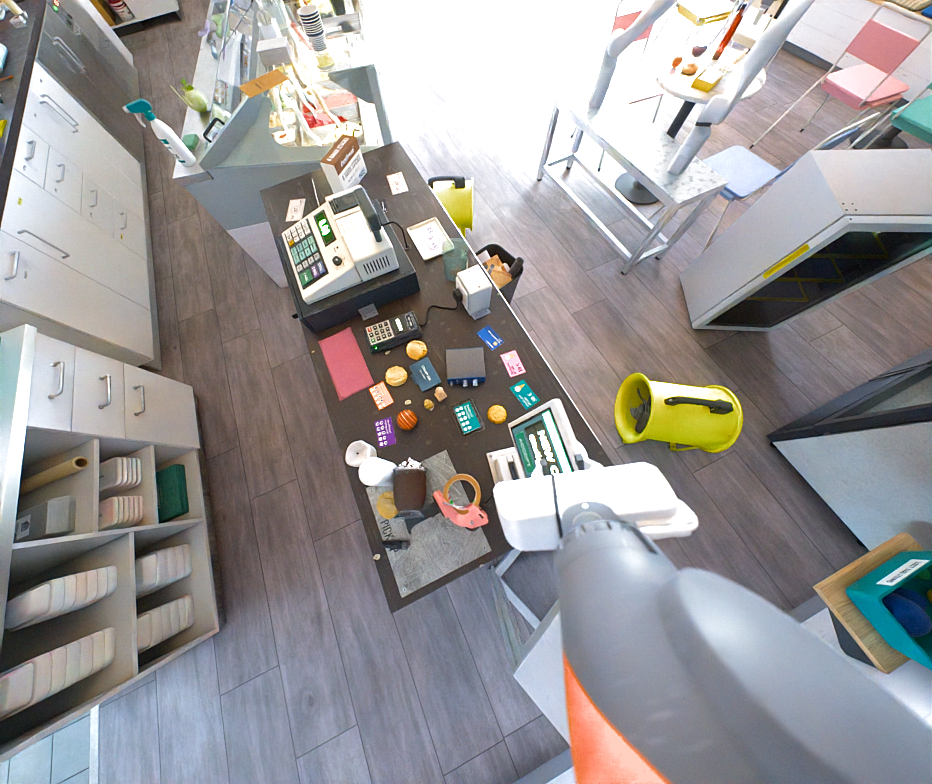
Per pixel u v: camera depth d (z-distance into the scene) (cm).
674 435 140.6
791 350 183.4
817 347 183.0
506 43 342.5
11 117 173.9
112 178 236.4
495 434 86.2
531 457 60.3
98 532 112.9
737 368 181.4
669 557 147.9
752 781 11.8
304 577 155.4
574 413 86.9
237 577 157.5
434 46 351.0
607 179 249.4
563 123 281.0
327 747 130.5
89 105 245.3
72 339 162.6
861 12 252.8
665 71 176.4
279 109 148.8
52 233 169.0
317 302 95.3
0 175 153.4
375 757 128.3
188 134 147.5
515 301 210.3
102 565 119.5
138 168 275.9
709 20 249.0
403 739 129.8
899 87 198.5
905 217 112.5
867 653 102.1
